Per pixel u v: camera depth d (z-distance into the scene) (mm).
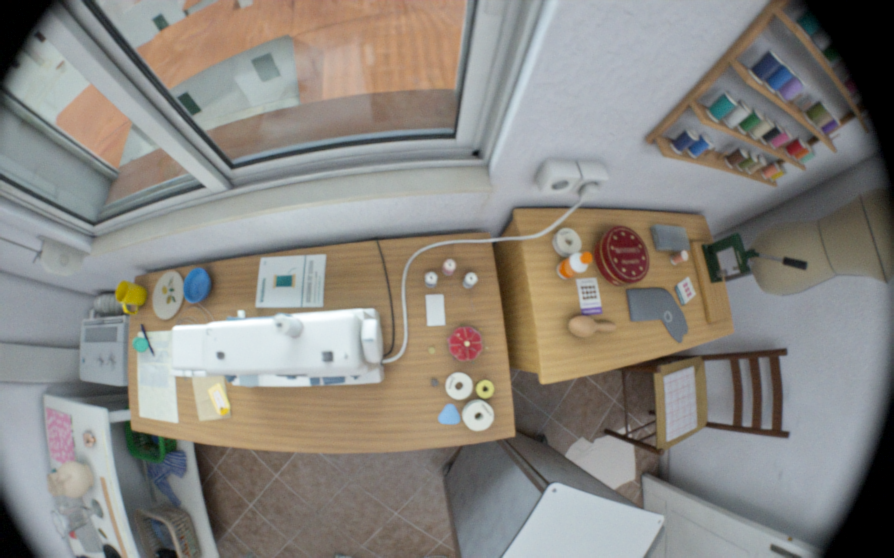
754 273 560
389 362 677
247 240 691
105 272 673
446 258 739
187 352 386
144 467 974
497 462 817
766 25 105
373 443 632
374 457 1280
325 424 637
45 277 547
